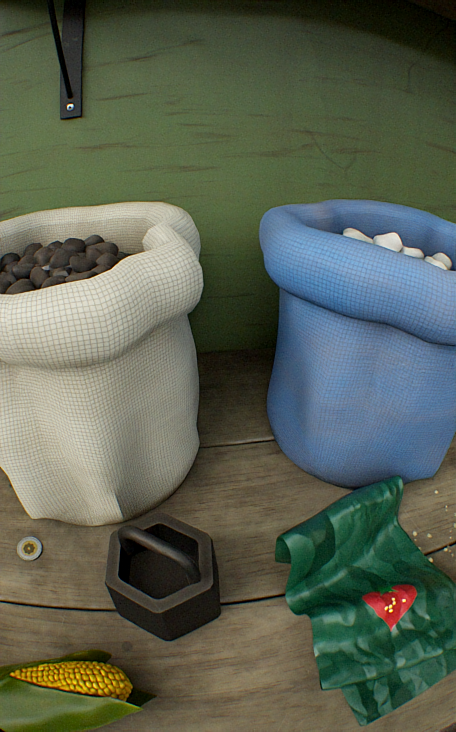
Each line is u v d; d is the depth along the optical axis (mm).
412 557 268
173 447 304
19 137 325
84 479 253
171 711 171
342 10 287
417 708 158
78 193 379
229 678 197
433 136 390
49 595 237
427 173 420
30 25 246
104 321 179
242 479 352
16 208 371
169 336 251
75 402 215
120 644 213
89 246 300
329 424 296
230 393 453
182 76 324
